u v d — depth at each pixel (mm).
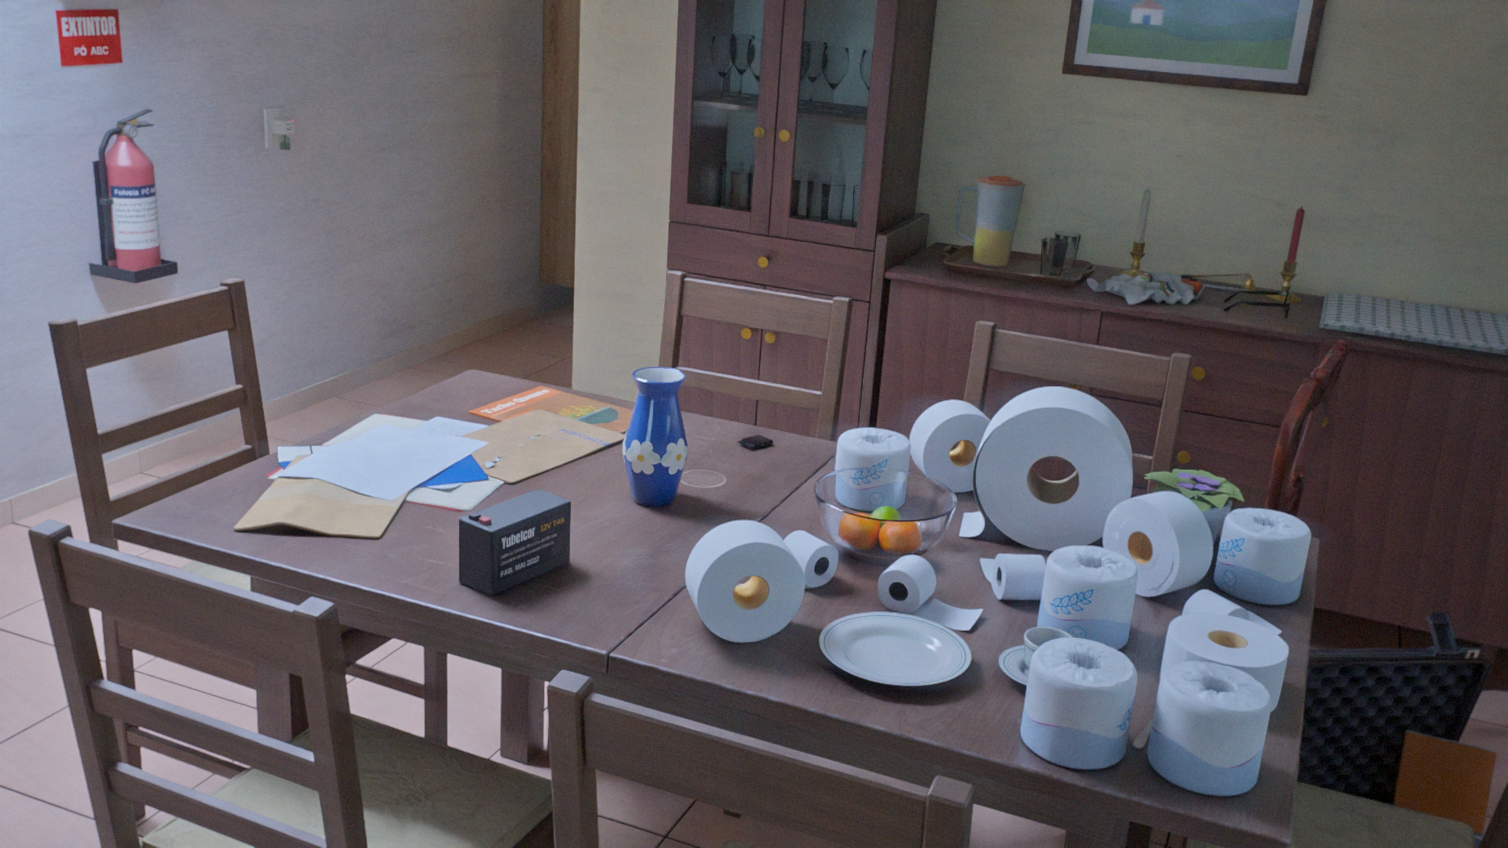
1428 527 3311
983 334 2706
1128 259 3861
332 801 1509
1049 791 1545
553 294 6210
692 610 1857
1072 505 2092
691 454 2418
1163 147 3746
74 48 3683
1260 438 3403
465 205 5454
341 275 4840
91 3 3709
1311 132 3598
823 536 2119
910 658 1760
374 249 4982
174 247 4121
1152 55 3678
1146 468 2631
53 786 2674
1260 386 3370
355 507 2094
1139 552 2009
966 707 1665
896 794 1201
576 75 5731
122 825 1727
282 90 4415
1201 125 3695
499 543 1840
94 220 3841
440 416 2518
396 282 5135
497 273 5755
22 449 3762
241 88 4253
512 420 2500
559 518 1927
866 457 2187
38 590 3414
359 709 2994
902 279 3624
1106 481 2070
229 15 4157
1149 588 1977
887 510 2088
